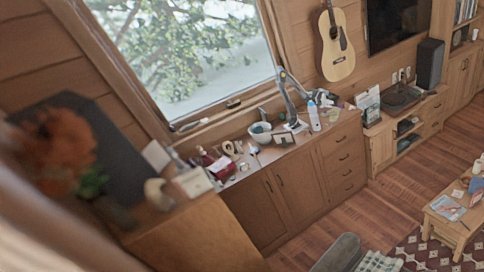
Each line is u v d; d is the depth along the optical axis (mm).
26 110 1129
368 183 3416
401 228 3033
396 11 2724
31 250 612
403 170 3531
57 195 1004
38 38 1419
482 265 2758
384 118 3121
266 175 2278
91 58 1567
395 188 3362
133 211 1417
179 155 2152
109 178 1297
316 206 2934
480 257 2808
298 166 2468
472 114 4166
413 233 2984
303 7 2199
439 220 2483
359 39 2705
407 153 3700
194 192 1446
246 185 2201
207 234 1577
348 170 2959
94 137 1196
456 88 3827
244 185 2188
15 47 1386
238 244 1774
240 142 2351
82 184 1094
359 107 2851
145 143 1975
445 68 3405
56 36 1454
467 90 4061
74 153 1012
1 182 625
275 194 2453
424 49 3096
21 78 1450
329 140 2542
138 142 1944
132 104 1796
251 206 2355
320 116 2553
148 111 1872
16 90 1460
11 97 1462
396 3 2674
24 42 1396
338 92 2878
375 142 3066
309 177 2634
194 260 1612
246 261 1905
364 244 2928
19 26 1361
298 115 2567
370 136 2949
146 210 1420
